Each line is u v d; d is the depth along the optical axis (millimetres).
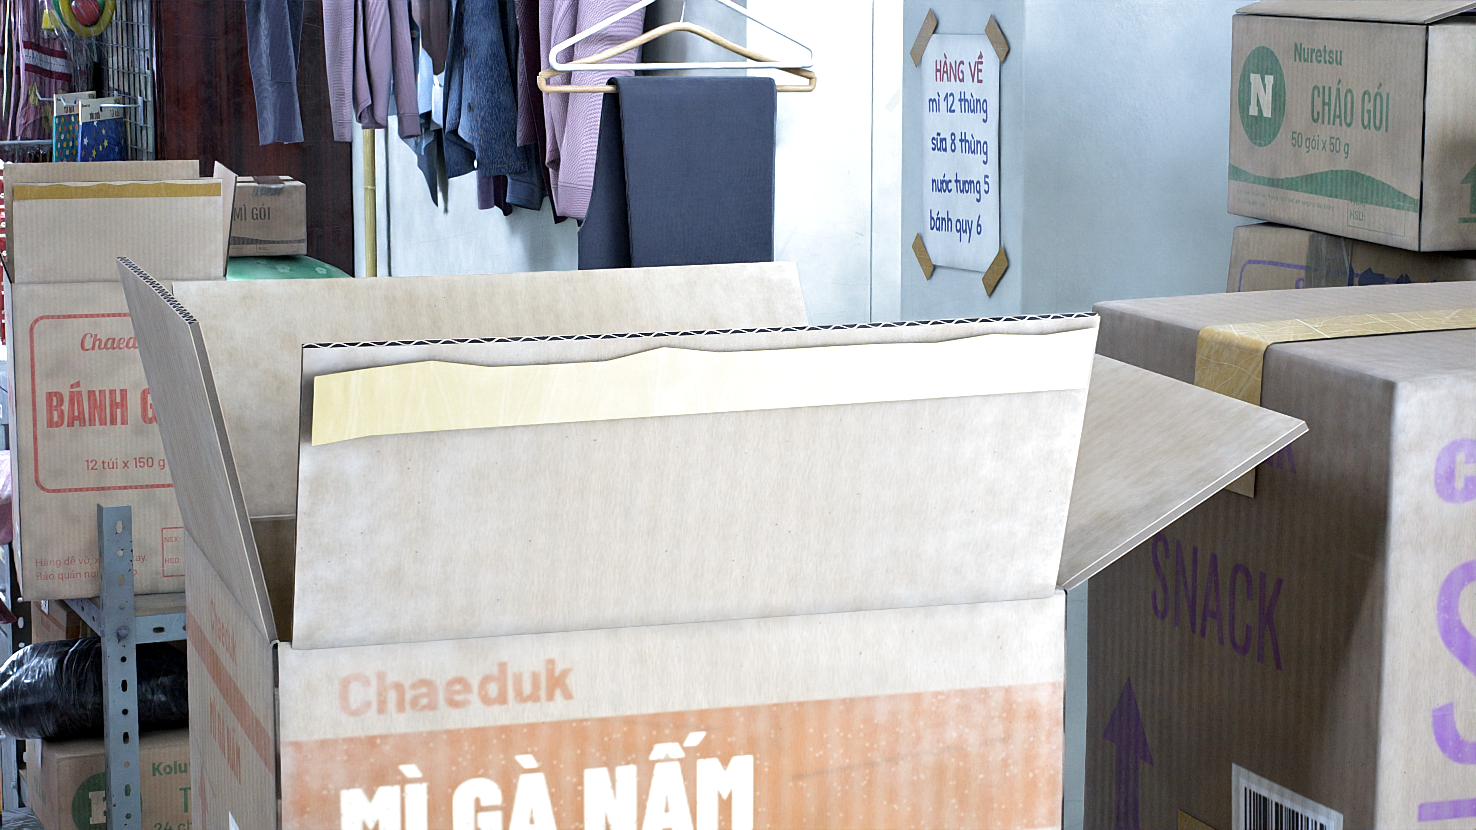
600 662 916
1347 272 2185
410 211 5899
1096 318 914
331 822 898
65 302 4332
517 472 880
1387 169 2105
